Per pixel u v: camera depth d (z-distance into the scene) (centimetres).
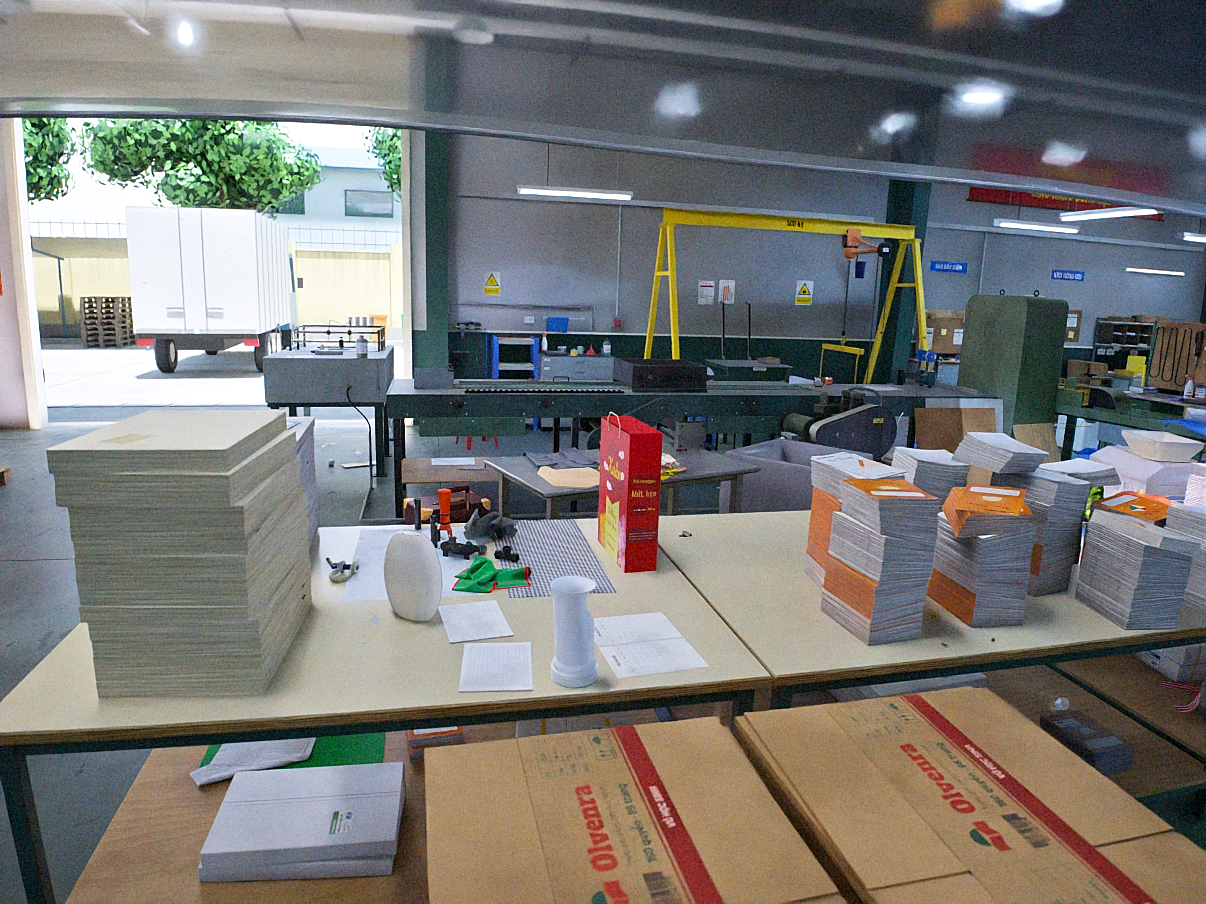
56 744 150.7
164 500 152.7
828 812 126.6
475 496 370.2
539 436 870.8
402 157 839.6
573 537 281.2
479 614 211.1
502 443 824.5
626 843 119.6
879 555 196.4
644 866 114.7
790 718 155.8
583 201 900.0
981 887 109.6
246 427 177.1
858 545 205.6
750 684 181.4
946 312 1038.9
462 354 909.0
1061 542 236.0
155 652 159.5
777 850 118.9
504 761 140.1
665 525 299.8
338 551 257.3
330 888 183.6
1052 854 116.3
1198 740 256.7
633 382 574.3
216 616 158.9
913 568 198.8
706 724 154.8
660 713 303.3
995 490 224.7
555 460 386.8
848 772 137.8
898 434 744.8
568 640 172.3
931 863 114.7
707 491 652.2
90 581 154.3
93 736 148.5
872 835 121.0
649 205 918.8
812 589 238.2
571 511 569.7
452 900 106.5
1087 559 230.2
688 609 220.3
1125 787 230.8
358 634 196.5
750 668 186.0
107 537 153.3
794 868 115.0
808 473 428.2
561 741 147.1
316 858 186.0
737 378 995.9
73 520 151.3
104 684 159.1
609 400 556.5
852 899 114.2
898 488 204.8
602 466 269.9
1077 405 641.0
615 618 212.5
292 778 211.0
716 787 134.5
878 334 968.1
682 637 201.9
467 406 533.8
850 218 981.4
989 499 217.9
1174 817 241.9
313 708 160.8
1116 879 110.6
